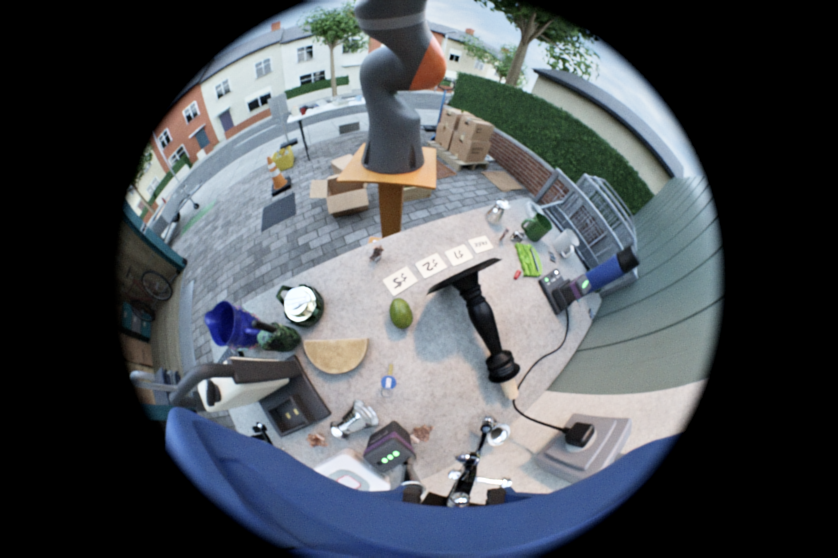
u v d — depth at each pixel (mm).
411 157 493
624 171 746
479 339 367
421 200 1644
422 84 262
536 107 1228
